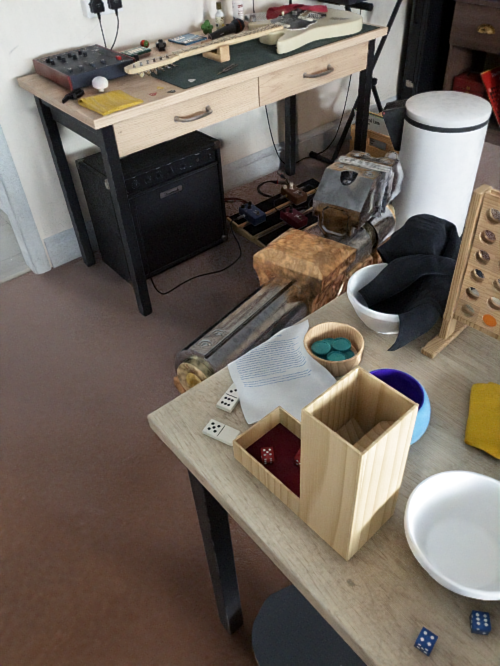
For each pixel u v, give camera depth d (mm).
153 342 2025
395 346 838
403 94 3311
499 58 3238
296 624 1181
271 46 2048
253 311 1498
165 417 792
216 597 1180
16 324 2141
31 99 2031
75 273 2379
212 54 1941
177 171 2141
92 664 1236
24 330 2112
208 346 1386
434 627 567
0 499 1564
